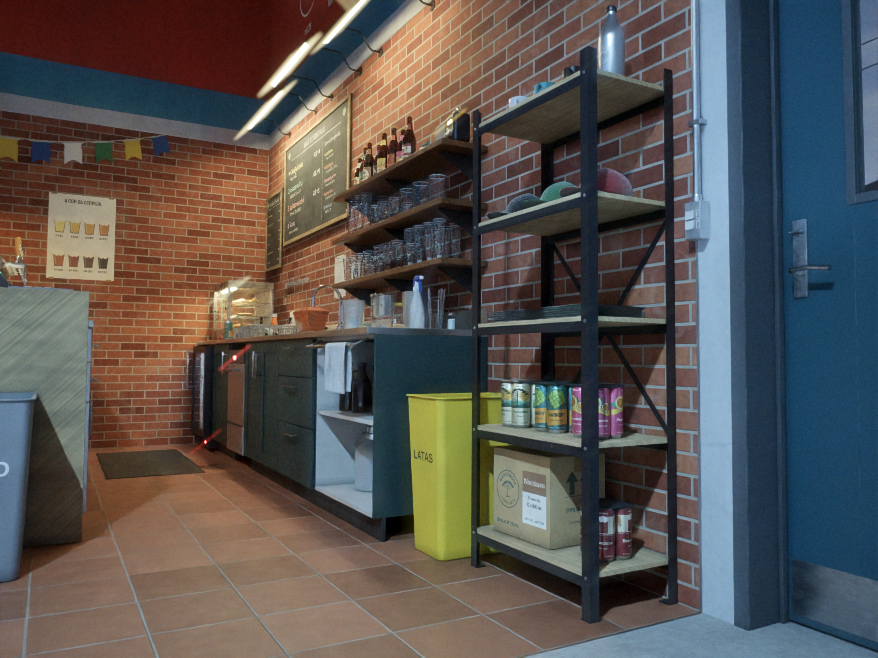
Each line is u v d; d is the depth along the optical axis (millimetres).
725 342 2103
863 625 1878
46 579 2414
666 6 2348
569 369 2728
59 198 5769
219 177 6412
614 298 2523
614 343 2513
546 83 2506
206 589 2327
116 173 5991
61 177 5786
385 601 2226
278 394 4108
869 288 1894
